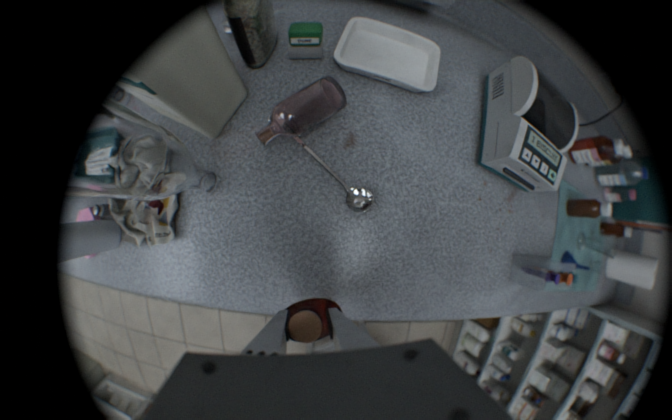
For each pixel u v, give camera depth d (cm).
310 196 26.4
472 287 34.3
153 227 20.1
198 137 21.2
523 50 24.7
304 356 8.2
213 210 23.8
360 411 5.6
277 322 14.5
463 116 28.4
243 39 13.8
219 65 12.9
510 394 107.7
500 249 34.3
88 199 16.6
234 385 5.9
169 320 102.8
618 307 55.2
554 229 37.4
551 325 73.4
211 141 21.8
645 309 40.5
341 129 25.4
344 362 8.0
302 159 25.2
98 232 15.1
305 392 6.2
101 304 85.2
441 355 8.4
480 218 32.2
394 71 24.6
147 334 99.5
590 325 68.2
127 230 18.5
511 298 37.3
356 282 29.8
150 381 104.0
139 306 95.5
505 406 100.7
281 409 5.3
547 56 22.7
